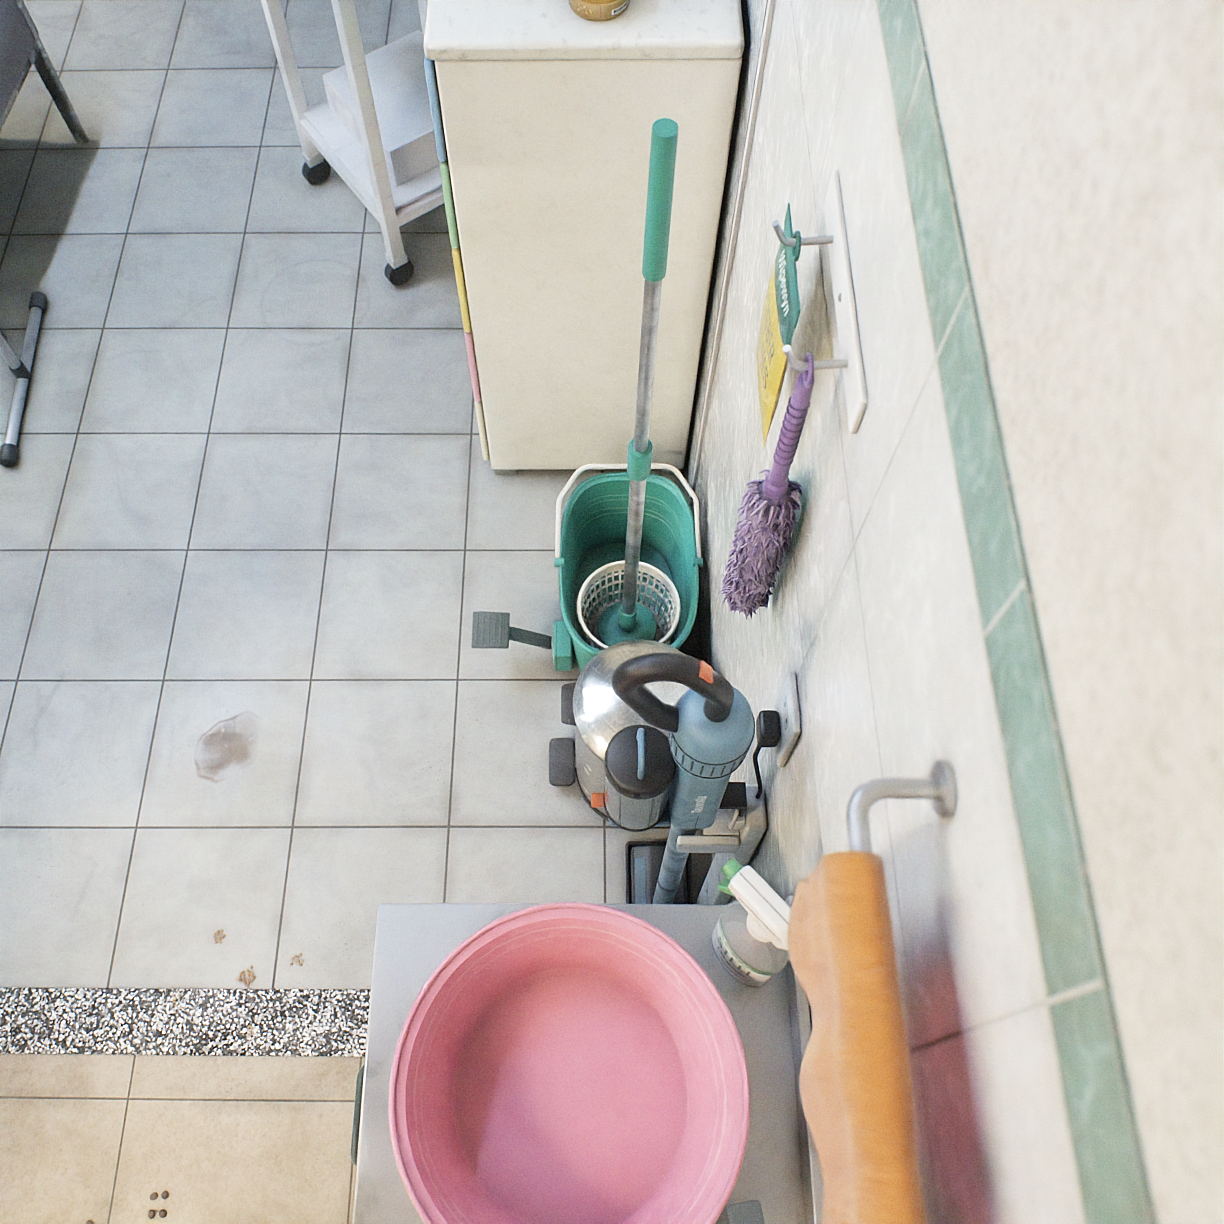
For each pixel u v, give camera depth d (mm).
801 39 1215
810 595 1151
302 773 2181
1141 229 473
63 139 2957
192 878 2094
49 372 2617
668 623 2164
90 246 2789
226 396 2582
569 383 2187
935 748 742
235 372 2612
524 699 2245
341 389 2589
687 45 1522
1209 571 422
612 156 1696
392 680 2266
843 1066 657
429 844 2117
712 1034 1120
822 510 1094
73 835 2132
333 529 2423
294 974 2017
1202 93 426
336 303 2701
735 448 1738
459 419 2549
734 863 1035
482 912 1255
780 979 1221
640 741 1231
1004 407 628
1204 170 424
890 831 853
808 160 1175
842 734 1009
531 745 2202
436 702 2243
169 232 2807
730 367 1805
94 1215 1850
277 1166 1881
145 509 2450
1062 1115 545
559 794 2157
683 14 1542
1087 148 524
